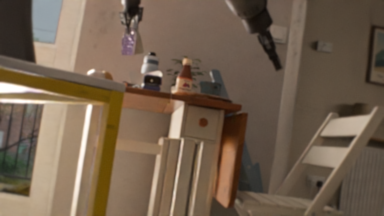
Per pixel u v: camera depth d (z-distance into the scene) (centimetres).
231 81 225.3
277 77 227.8
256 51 227.5
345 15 360.4
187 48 224.1
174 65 222.9
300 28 229.1
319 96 353.9
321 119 352.9
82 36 219.4
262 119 225.7
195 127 144.4
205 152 144.8
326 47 353.9
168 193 208.3
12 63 68.0
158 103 160.9
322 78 355.1
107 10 221.4
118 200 216.4
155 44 222.7
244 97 225.4
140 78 184.9
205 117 144.9
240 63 226.3
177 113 169.6
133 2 177.7
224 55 225.7
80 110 217.2
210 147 145.0
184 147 144.2
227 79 225.1
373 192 345.5
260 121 225.5
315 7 358.2
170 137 191.8
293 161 348.7
